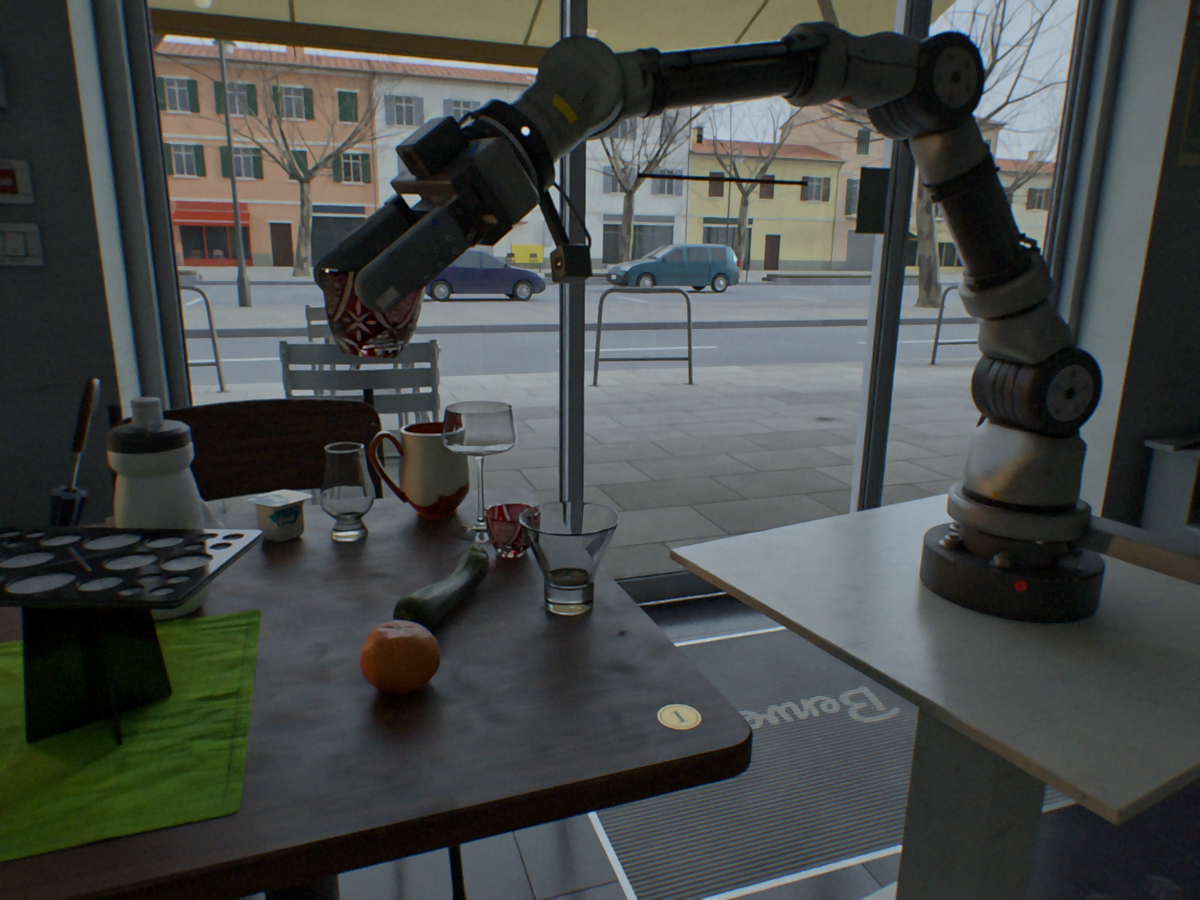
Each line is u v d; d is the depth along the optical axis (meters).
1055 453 0.751
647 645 0.736
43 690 0.574
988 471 0.791
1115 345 2.715
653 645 0.736
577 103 0.540
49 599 0.511
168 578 0.548
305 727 0.603
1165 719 0.604
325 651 0.716
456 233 0.487
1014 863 0.878
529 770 0.557
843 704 2.010
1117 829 1.583
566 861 1.478
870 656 0.691
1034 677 0.661
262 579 0.869
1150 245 2.590
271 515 0.962
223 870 0.469
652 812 1.612
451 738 0.592
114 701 0.568
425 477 1.036
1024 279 0.712
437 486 1.040
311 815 0.510
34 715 0.573
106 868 0.464
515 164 0.499
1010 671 0.670
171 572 0.555
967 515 0.796
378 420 1.571
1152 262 2.611
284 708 0.627
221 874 0.469
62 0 1.531
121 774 0.543
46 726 0.580
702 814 1.609
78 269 1.641
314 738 0.590
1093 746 0.569
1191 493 2.626
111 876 0.458
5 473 1.683
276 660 0.700
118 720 0.571
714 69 0.582
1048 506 0.764
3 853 0.473
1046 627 0.751
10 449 1.676
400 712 0.624
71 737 0.584
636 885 1.426
